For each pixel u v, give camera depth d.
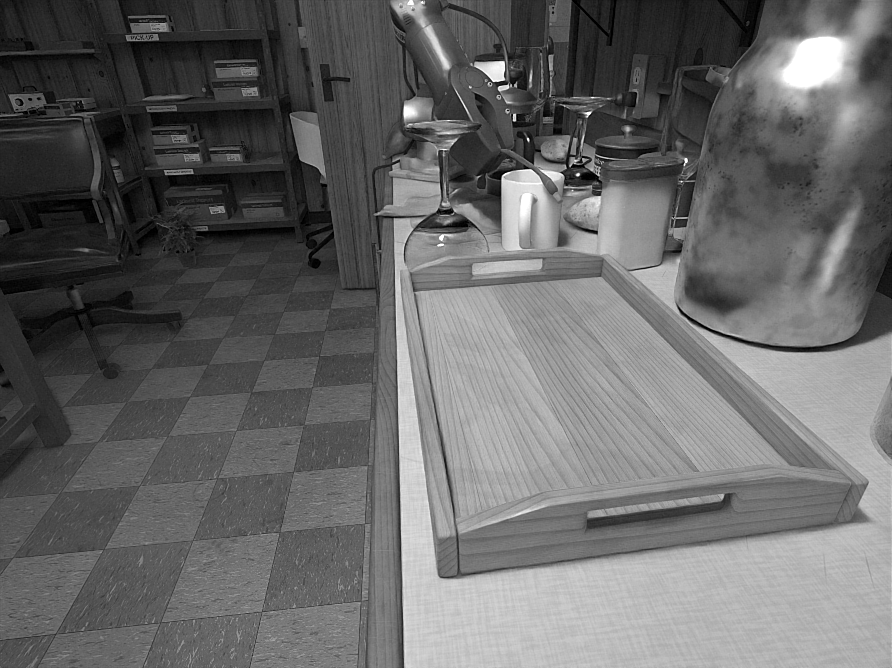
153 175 3.214
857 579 0.270
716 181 0.452
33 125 2.118
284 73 3.382
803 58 0.383
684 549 0.289
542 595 0.267
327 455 1.680
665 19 0.993
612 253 0.613
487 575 0.278
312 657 1.126
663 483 0.272
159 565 1.338
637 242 0.614
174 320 2.411
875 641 0.243
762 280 0.443
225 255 3.336
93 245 2.009
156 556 1.362
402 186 1.041
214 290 2.856
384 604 0.265
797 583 0.269
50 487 1.590
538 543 0.274
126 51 3.259
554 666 0.237
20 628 1.201
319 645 1.148
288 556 1.351
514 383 0.417
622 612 0.258
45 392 1.689
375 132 2.422
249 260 3.245
